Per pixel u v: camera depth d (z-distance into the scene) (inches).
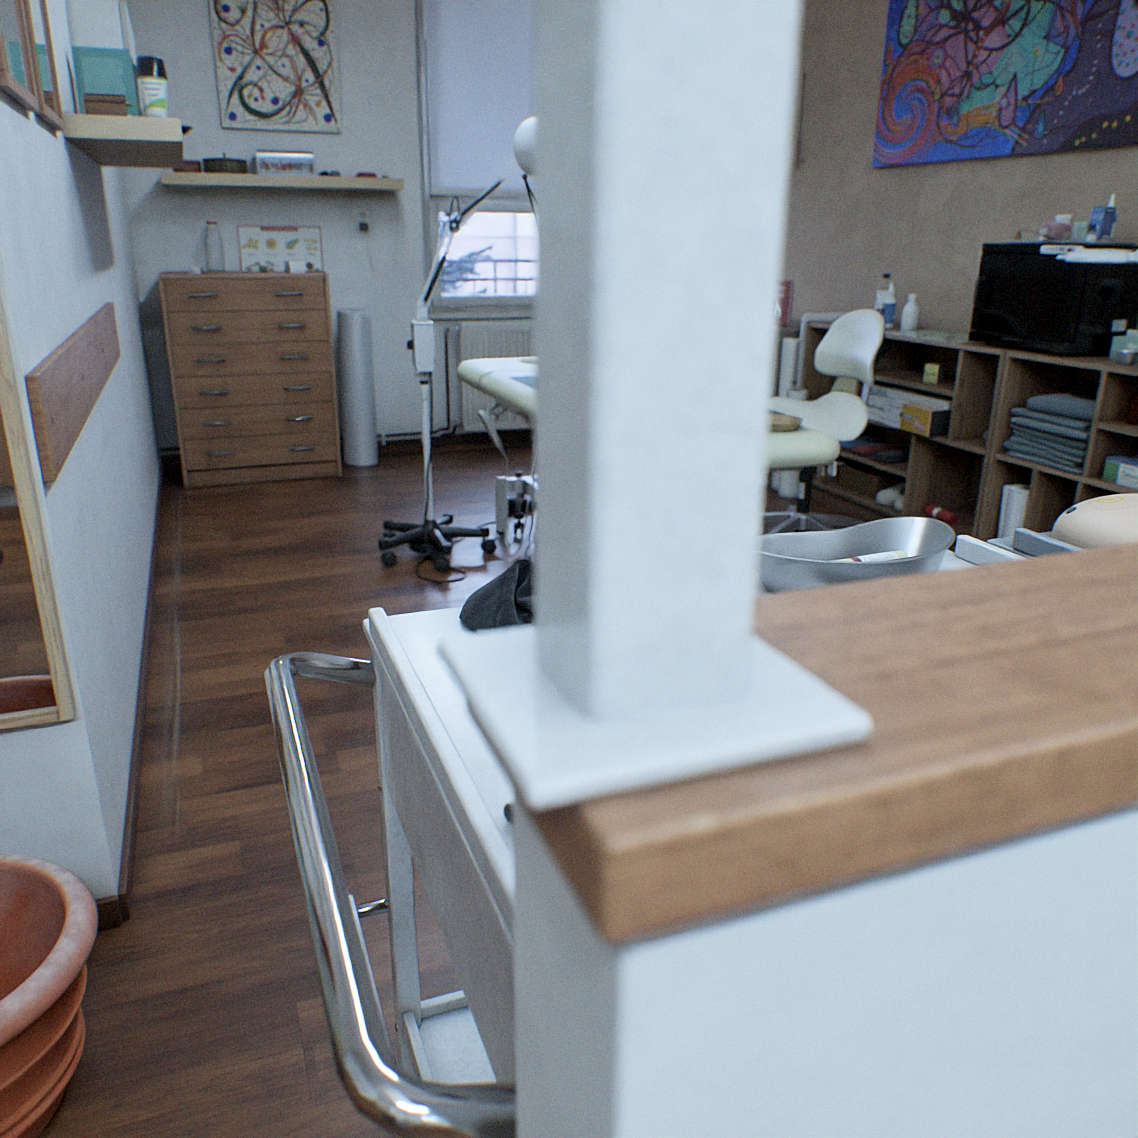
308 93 179.76
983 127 142.51
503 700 8.43
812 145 183.78
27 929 55.52
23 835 61.68
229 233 183.24
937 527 35.51
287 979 61.17
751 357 7.45
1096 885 10.07
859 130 170.68
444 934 24.57
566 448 7.82
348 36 179.95
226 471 180.03
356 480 185.39
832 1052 9.33
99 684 69.11
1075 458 120.77
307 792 21.58
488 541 143.02
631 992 8.08
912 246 161.55
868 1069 9.63
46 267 66.95
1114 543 34.80
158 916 66.66
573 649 8.21
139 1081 53.60
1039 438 126.10
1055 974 10.33
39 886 54.28
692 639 8.10
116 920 65.29
